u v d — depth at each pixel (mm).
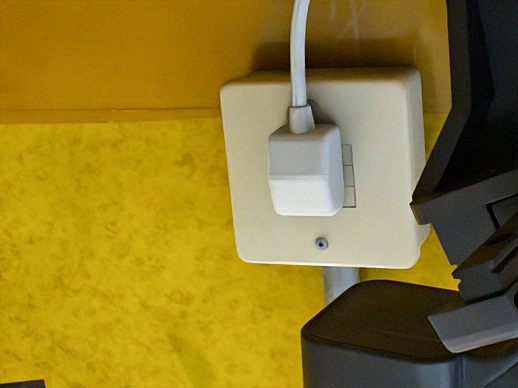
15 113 635
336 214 552
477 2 294
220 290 624
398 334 342
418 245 548
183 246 624
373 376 335
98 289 650
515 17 290
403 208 540
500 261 242
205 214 614
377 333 344
